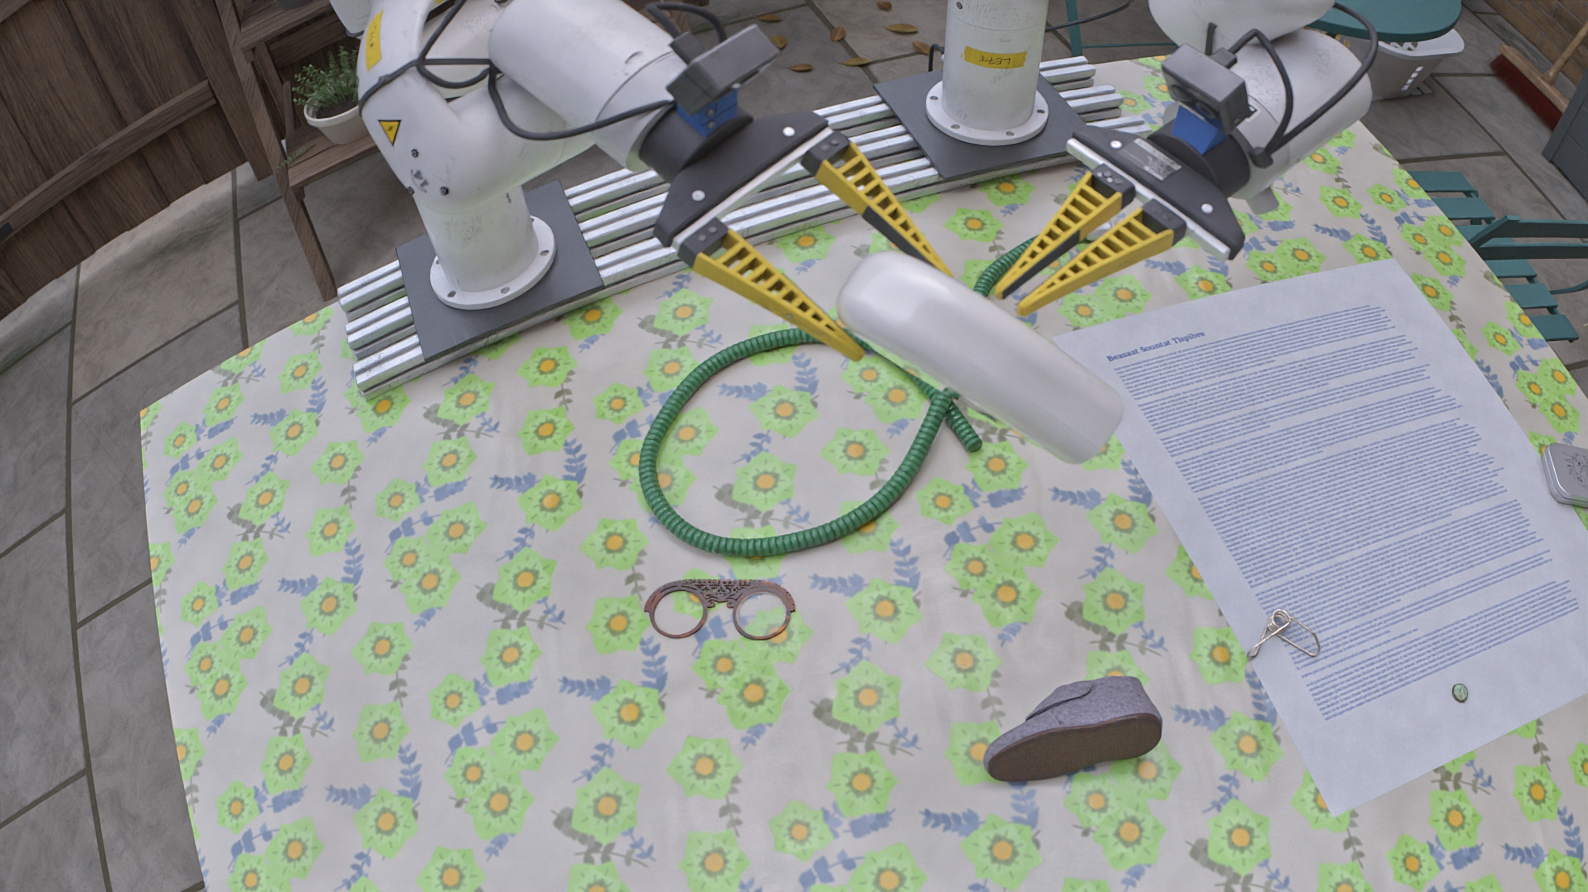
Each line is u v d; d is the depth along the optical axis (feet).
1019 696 3.138
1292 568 3.257
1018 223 3.552
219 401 3.355
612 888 2.991
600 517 3.242
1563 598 3.278
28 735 5.794
